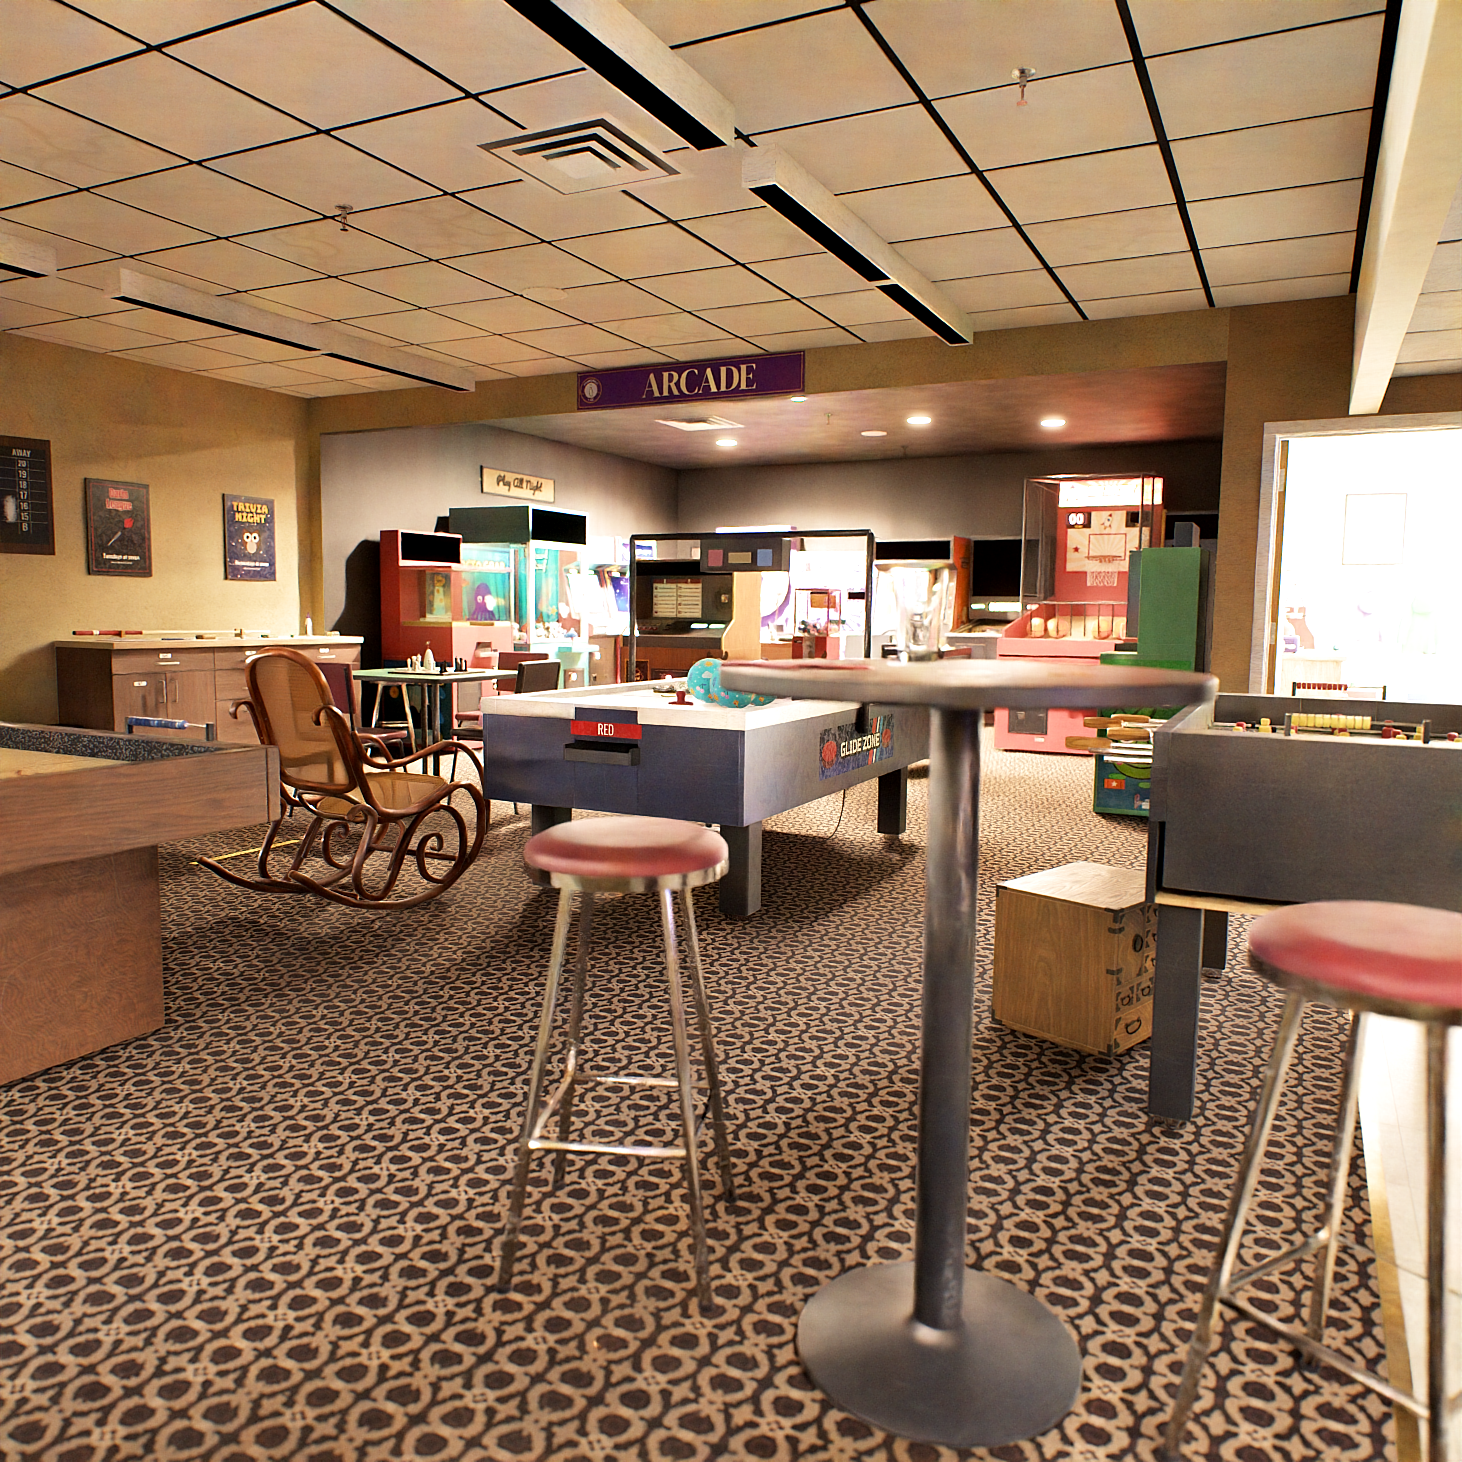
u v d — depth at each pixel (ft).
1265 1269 5.095
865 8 9.477
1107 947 9.365
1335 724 7.442
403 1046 9.616
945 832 5.411
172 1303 6.048
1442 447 32.170
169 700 22.845
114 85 11.065
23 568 21.808
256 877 15.494
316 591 28.077
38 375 21.860
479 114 11.611
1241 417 18.505
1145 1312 6.077
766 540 16.047
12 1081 8.816
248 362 23.679
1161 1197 7.280
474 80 10.867
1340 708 11.104
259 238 15.636
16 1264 6.385
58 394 22.227
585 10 9.013
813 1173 7.534
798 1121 8.298
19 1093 8.603
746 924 13.484
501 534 30.650
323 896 12.852
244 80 10.924
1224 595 18.835
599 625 33.482
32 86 11.148
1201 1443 5.120
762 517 41.823
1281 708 11.339
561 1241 6.687
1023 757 29.493
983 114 11.464
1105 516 35.910
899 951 12.489
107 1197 7.116
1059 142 12.118
